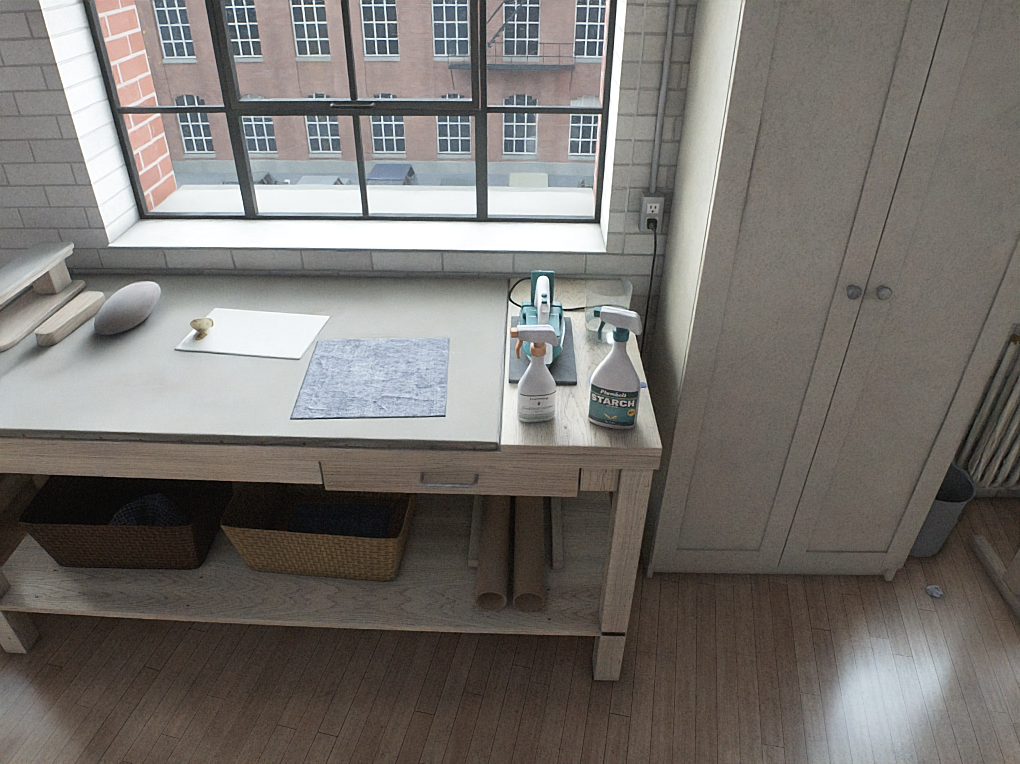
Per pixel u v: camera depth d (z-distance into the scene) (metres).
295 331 1.855
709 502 2.059
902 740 1.797
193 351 1.774
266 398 1.604
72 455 1.582
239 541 1.903
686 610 2.157
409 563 2.026
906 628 2.091
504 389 1.638
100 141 2.045
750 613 2.146
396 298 2.016
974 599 2.177
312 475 1.588
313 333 1.846
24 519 1.894
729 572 2.275
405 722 1.852
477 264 2.119
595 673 1.940
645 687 1.939
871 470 1.975
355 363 1.727
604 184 2.138
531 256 2.099
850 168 1.512
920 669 1.973
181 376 1.678
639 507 1.589
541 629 1.840
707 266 1.643
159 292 1.926
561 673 1.977
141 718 1.845
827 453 1.936
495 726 1.844
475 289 2.065
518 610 1.890
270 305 1.981
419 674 1.972
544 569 2.010
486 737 1.819
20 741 1.778
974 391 1.808
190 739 1.800
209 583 1.957
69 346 1.794
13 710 1.851
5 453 1.587
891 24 1.351
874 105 1.437
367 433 1.499
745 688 1.933
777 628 2.099
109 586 1.941
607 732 1.830
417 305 1.981
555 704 1.897
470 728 1.839
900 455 1.943
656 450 1.465
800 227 1.590
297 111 2.084
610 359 1.439
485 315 1.934
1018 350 2.217
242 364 1.724
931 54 1.370
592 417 1.519
